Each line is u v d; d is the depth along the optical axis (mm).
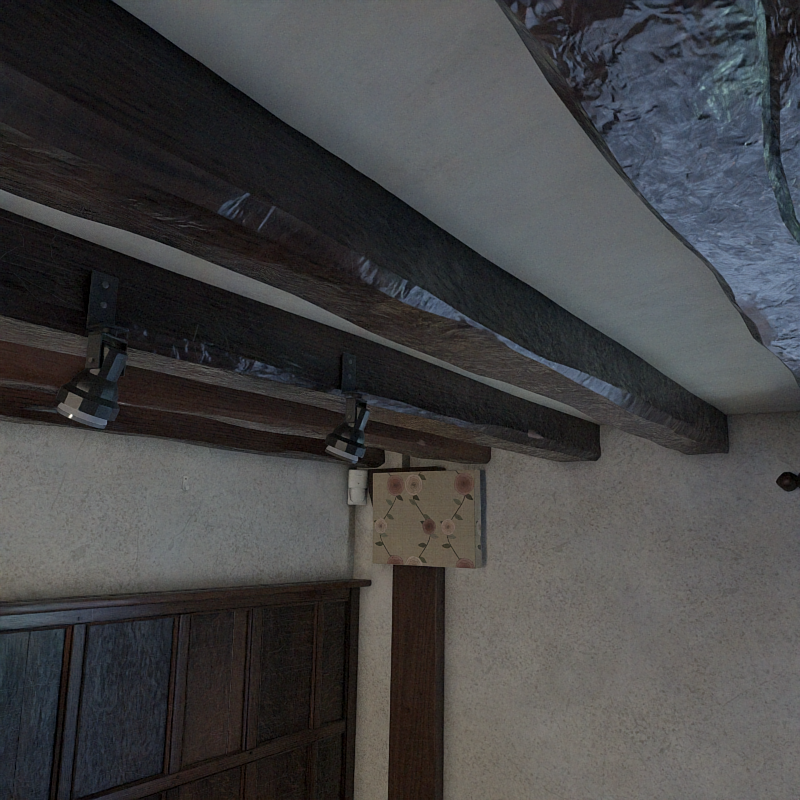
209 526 1886
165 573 1764
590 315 1000
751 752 1668
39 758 1463
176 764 1709
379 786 2167
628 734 1828
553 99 507
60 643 1518
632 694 1838
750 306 647
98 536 1629
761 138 382
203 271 857
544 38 300
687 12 289
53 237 741
